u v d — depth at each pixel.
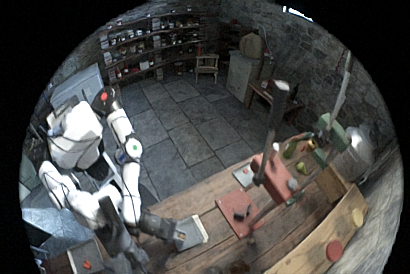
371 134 0.578
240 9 1.705
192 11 1.687
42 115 1.800
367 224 0.488
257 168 0.504
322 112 1.846
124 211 0.580
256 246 0.829
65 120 0.458
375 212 0.481
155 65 2.466
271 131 0.350
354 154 0.664
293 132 2.400
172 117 2.348
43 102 1.629
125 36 1.795
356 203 0.590
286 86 0.261
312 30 1.128
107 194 0.353
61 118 0.427
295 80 1.943
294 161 1.081
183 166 1.999
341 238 0.517
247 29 1.833
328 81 1.482
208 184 0.964
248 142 2.223
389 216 0.340
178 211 0.886
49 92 1.597
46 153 0.460
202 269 0.765
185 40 2.374
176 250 0.798
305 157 1.106
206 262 0.782
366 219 0.535
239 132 2.290
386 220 0.346
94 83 1.815
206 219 0.878
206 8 1.916
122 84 2.663
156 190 1.850
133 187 0.648
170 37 2.144
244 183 0.977
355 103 1.295
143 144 2.111
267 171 0.481
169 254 0.786
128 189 0.630
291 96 2.118
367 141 0.585
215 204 0.916
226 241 0.834
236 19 1.962
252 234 0.856
